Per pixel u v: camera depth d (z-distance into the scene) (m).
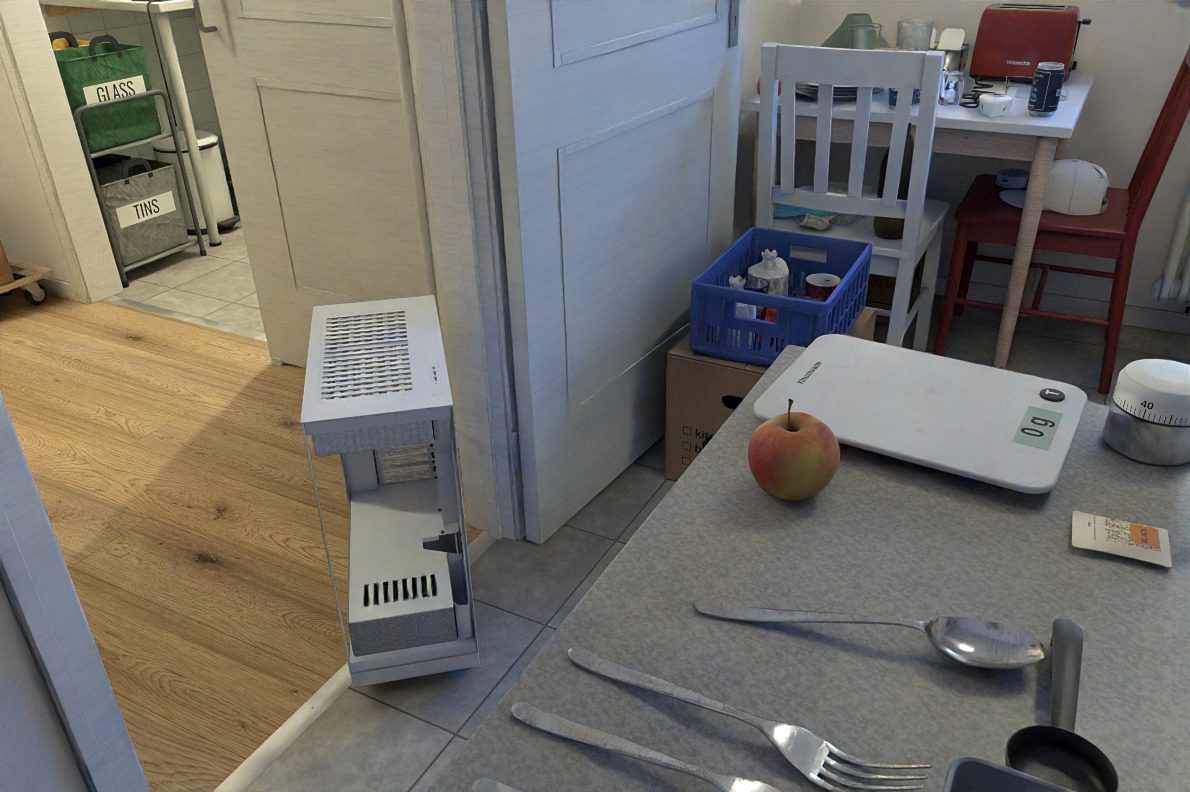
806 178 3.267
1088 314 3.020
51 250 3.284
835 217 2.529
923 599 0.567
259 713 1.676
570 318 1.921
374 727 1.642
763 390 0.796
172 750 1.610
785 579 0.585
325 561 2.042
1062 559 0.596
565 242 1.836
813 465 0.624
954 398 0.741
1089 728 0.481
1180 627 0.542
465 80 1.622
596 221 1.917
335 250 2.546
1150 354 2.806
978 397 0.741
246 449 2.449
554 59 1.663
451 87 1.627
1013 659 0.516
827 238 2.254
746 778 0.446
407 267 2.450
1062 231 2.460
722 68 2.208
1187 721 0.484
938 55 2.049
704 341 2.088
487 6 1.547
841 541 0.616
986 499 0.654
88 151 3.201
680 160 2.150
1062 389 0.750
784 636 0.542
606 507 2.192
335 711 1.676
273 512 2.203
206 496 2.266
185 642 1.836
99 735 1.196
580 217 1.864
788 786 0.454
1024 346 2.870
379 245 2.462
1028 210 2.332
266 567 2.029
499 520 2.074
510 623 1.861
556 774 0.462
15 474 1.023
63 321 3.184
